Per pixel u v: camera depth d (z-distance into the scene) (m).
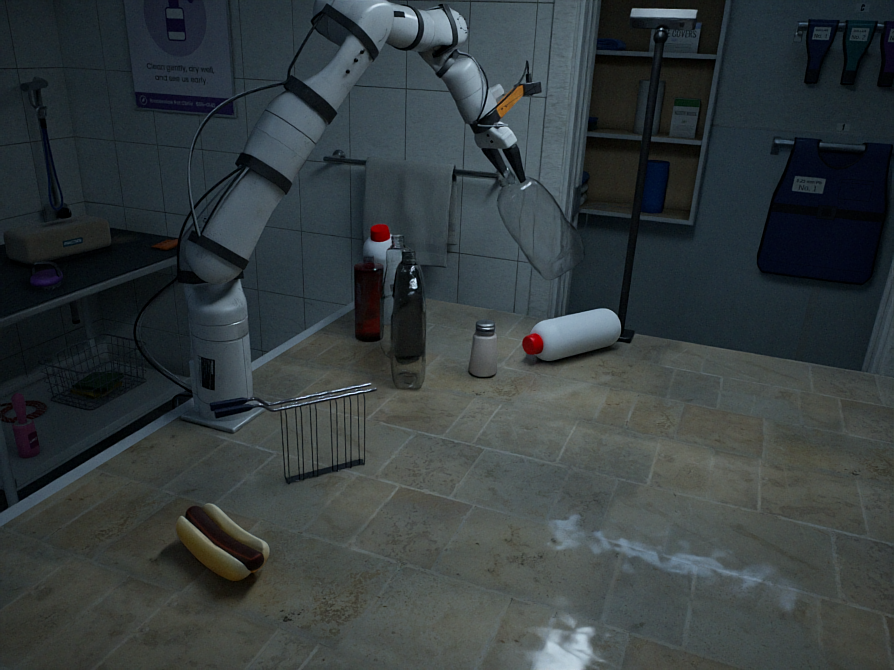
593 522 1.018
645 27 1.428
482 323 1.415
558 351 1.490
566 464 1.157
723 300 3.537
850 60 2.916
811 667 0.791
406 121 2.314
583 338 1.518
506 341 1.625
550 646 0.806
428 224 2.314
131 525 0.975
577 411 1.326
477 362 1.432
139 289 2.980
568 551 0.958
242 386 1.223
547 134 2.154
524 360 1.531
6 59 2.513
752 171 3.292
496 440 1.219
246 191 1.101
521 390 1.398
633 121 3.396
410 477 1.106
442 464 1.144
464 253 2.401
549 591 0.887
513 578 0.906
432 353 1.548
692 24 1.392
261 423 1.243
